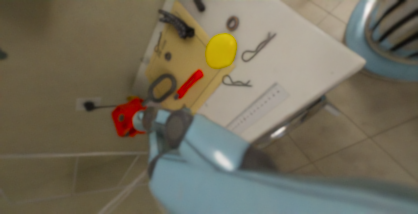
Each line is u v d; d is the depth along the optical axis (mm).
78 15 388
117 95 691
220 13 334
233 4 311
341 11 802
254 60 292
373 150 769
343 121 836
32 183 881
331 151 882
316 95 233
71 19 387
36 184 913
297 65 245
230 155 60
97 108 645
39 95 497
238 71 317
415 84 666
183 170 65
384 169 750
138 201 1163
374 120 758
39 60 420
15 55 383
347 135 830
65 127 673
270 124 282
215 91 363
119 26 463
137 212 1115
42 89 487
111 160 1241
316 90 231
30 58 405
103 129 841
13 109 487
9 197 838
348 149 832
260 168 56
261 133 297
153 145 109
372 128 765
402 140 704
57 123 630
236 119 329
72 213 931
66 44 424
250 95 304
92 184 1074
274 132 461
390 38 447
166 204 66
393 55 524
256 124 301
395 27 436
